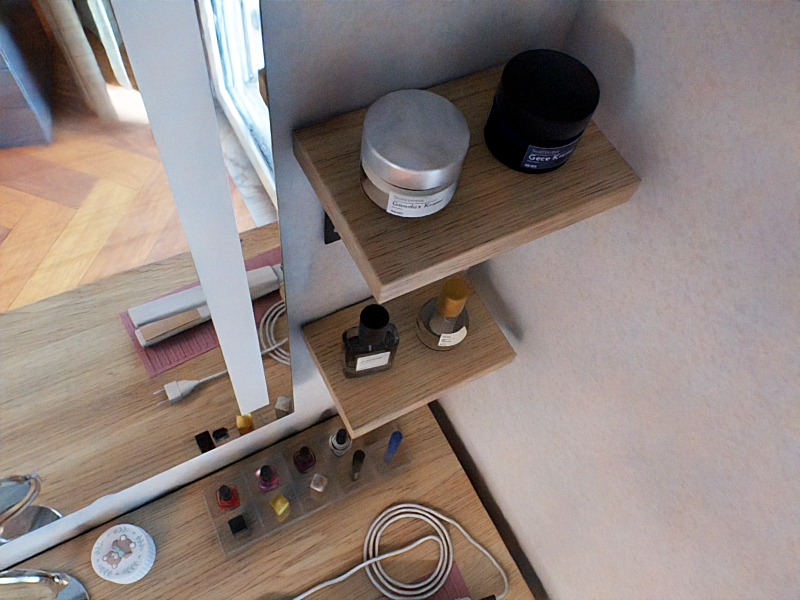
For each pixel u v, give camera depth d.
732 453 0.500
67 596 0.874
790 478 0.458
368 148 0.366
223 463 0.975
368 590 0.927
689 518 0.581
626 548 0.704
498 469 0.959
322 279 0.629
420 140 0.368
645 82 0.440
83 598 0.878
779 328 0.418
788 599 0.508
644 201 0.482
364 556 0.943
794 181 0.371
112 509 0.905
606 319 0.578
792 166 0.369
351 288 0.678
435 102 0.383
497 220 0.410
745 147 0.391
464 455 1.076
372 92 0.438
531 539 0.946
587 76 0.408
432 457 1.026
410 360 0.685
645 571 0.686
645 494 0.630
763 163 0.384
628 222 0.506
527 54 0.411
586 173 0.437
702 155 0.421
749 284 0.426
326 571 0.933
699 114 0.411
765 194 0.391
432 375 0.680
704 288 0.462
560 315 0.644
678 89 0.418
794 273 0.393
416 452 1.027
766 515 0.493
